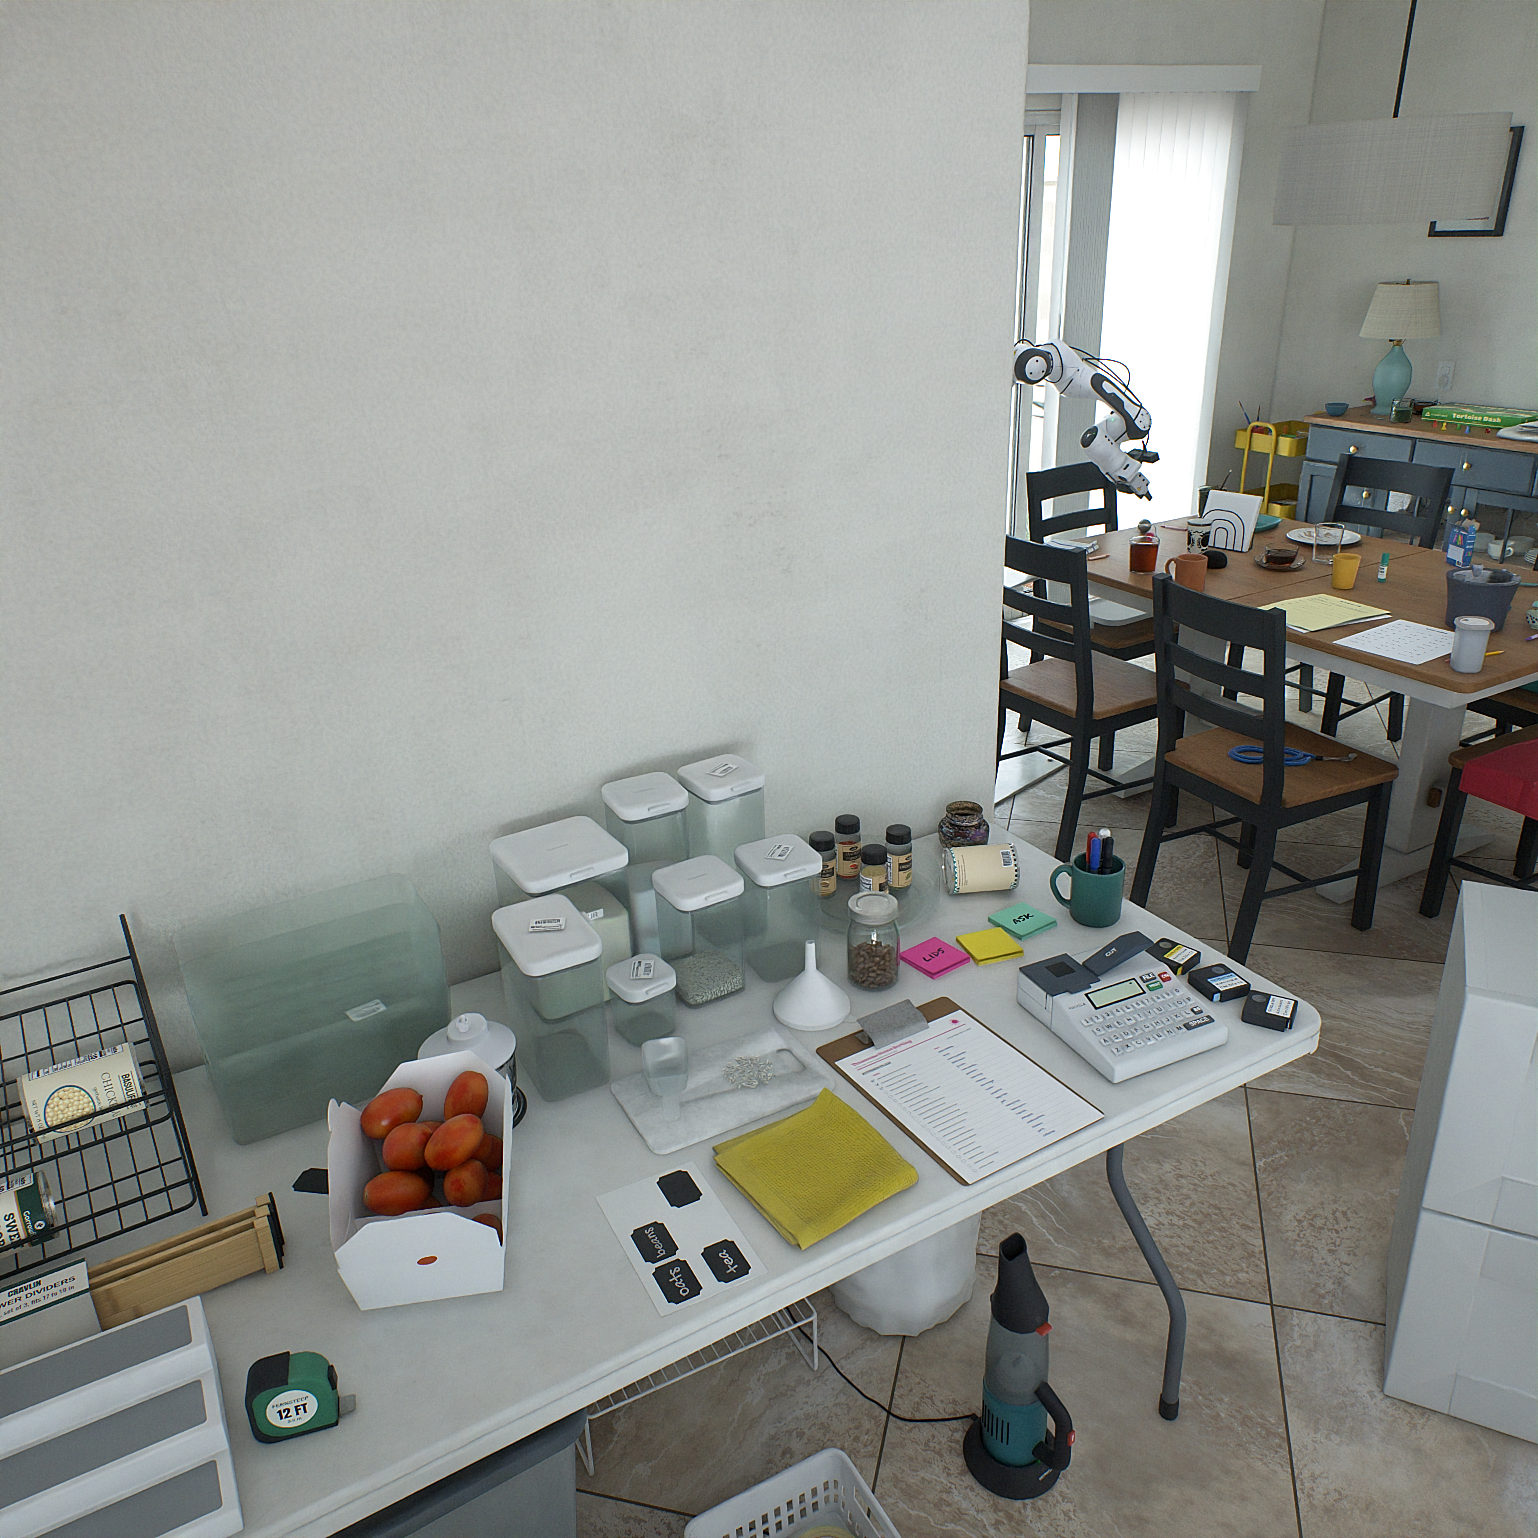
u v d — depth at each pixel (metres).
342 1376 1.298
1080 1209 2.491
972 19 1.858
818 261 1.862
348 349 1.583
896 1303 2.141
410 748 1.796
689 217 1.743
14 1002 1.646
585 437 1.773
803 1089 1.667
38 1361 1.225
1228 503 3.962
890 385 1.993
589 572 1.843
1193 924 3.426
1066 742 4.137
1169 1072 1.689
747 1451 2.040
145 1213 1.489
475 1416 1.249
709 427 1.862
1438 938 3.329
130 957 1.660
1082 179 5.077
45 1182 1.482
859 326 1.931
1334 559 3.532
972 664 2.274
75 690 1.558
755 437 1.905
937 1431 2.061
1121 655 4.194
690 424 1.845
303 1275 1.421
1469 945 1.903
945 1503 1.951
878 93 1.822
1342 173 3.089
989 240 1.996
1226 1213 2.471
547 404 1.730
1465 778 3.211
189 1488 1.165
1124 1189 2.039
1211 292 5.626
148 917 1.693
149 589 1.561
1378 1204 2.483
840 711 2.160
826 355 1.919
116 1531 1.132
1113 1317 2.255
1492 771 3.158
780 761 2.131
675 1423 2.090
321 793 1.753
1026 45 1.918
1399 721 4.441
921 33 1.825
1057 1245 2.409
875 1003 1.852
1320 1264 2.352
